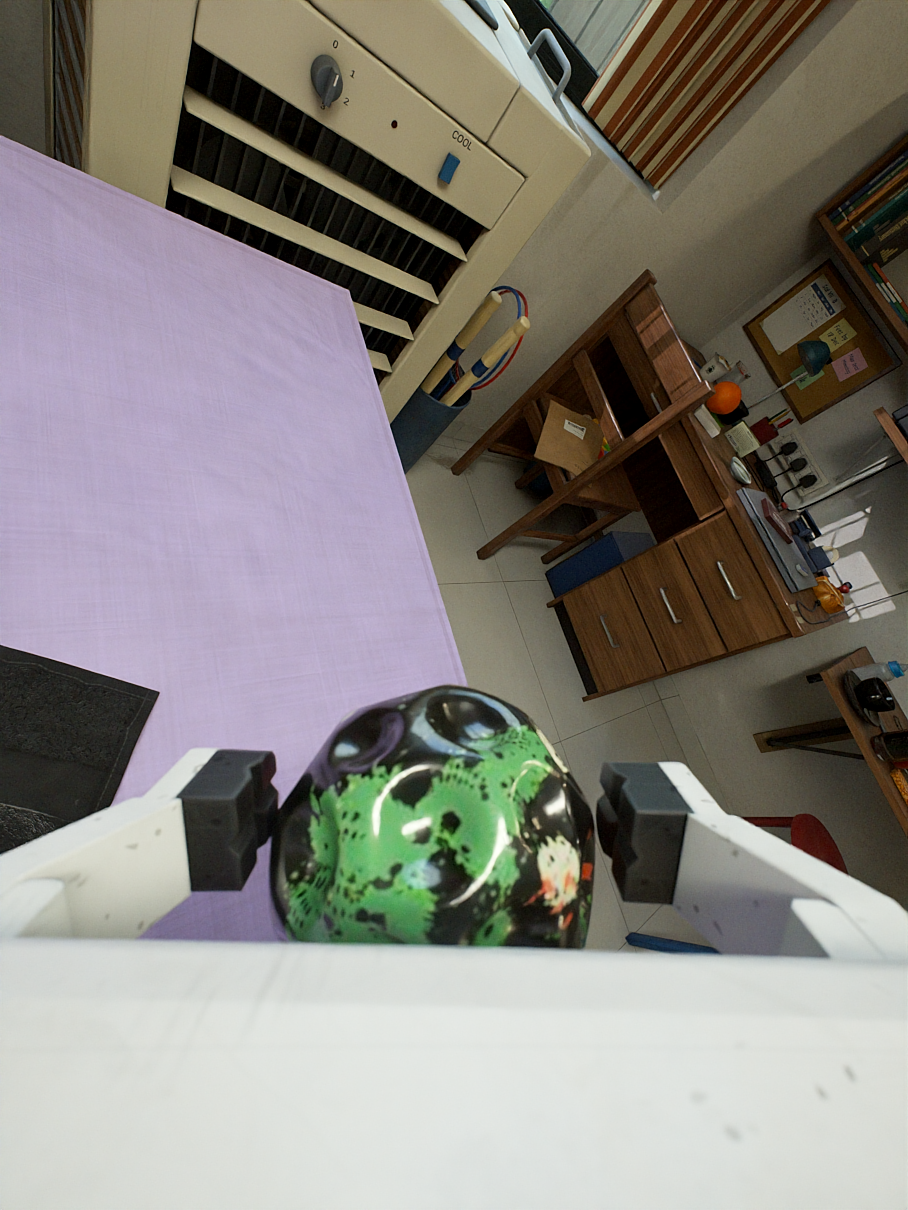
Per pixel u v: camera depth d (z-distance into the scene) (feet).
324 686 1.157
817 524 5.454
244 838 0.265
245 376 1.395
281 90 1.683
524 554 6.315
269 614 1.146
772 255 5.145
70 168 1.320
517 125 2.038
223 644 1.055
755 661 5.994
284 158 1.884
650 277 4.050
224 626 1.072
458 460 5.966
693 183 4.093
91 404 1.093
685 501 6.466
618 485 5.412
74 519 0.978
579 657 5.972
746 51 3.371
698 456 4.587
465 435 6.424
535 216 2.448
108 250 1.287
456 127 1.968
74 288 1.184
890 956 0.171
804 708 5.638
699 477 4.616
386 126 1.882
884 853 5.174
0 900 0.179
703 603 4.654
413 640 1.377
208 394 1.293
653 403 4.916
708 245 4.755
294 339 1.582
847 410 5.209
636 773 0.283
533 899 0.236
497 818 0.238
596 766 5.488
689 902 0.252
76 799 0.800
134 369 1.192
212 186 1.972
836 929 0.180
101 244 1.281
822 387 5.322
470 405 5.931
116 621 0.950
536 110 2.011
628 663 5.273
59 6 1.818
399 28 1.641
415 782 0.250
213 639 1.046
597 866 4.885
